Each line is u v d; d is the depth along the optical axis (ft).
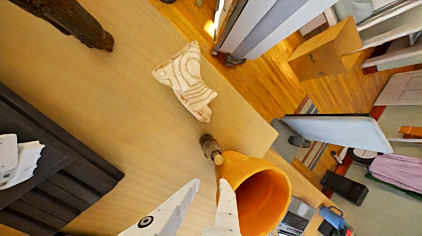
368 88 6.841
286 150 3.033
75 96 0.562
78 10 0.377
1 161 0.329
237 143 0.933
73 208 0.539
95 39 0.497
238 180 0.476
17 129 0.416
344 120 1.669
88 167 0.538
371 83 6.866
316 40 3.700
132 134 0.671
